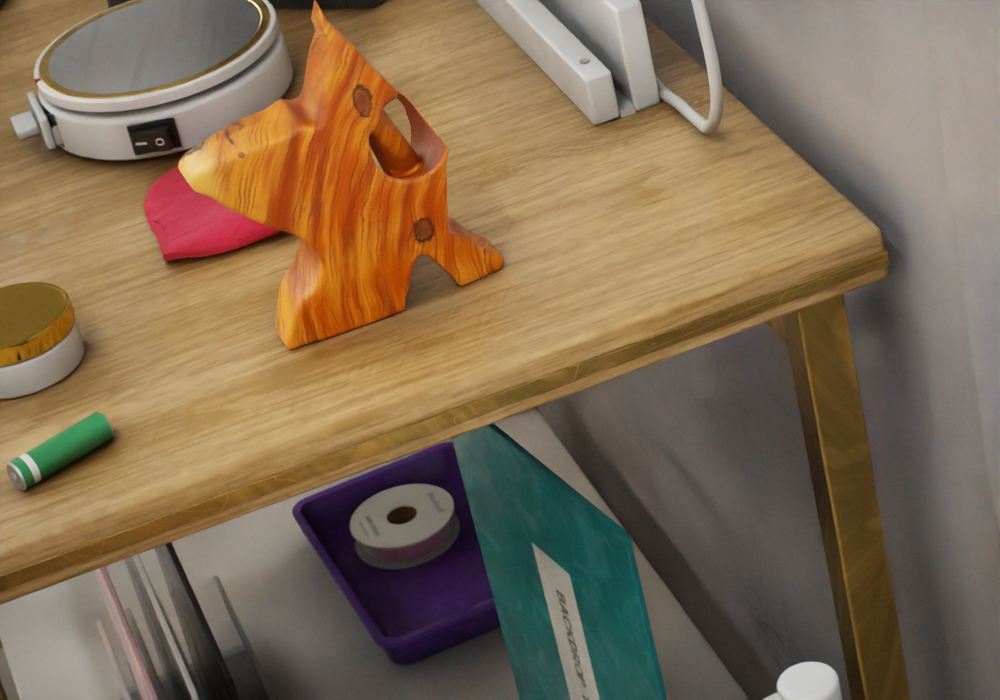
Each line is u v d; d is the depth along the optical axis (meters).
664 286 1.270
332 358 1.273
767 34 1.378
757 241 1.288
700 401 1.761
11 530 1.200
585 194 1.361
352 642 1.906
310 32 1.594
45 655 1.965
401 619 1.911
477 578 1.935
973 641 1.400
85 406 1.279
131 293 1.365
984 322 1.205
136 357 1.309
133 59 1.506
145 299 1.357
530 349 1.245
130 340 1.324
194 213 1.406
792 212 1.305
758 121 1.391
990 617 1.361
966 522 1.346
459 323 1.277
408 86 1.506
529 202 1.365
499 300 1.288
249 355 1.290
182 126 1.473
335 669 1.884
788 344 1.334
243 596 1.979
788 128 1.398
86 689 1.920
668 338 1.260
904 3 1.186
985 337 1.210
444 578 1.943
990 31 1.087
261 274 1.355
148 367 1.299
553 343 1.246
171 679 1.764
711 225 1.310
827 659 1.683
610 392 2.003
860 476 1.357
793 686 1.090
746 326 1.273
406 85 1.508
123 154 1.482
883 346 1.374
